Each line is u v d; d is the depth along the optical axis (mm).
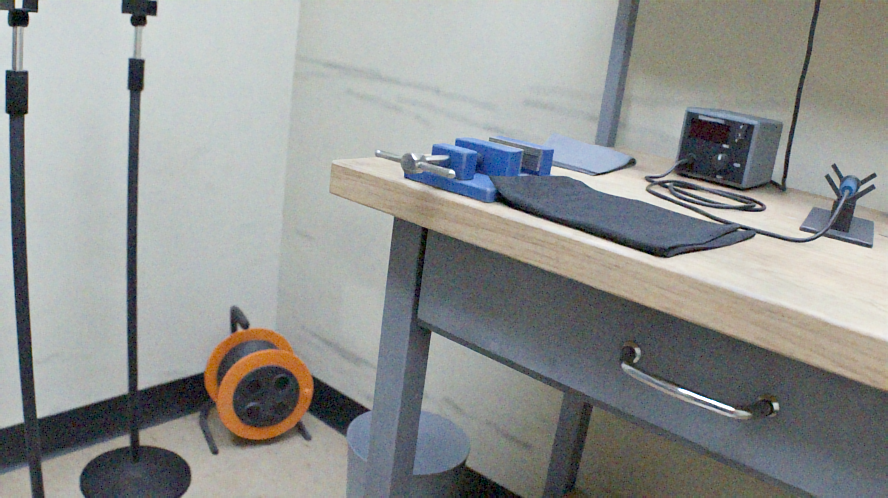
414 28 1563
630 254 576
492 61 1444
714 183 1004
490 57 1446
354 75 1701
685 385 617
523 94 1407
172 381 1809
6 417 1486
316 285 1891
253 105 1778
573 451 1306
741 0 1114
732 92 1146
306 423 1915
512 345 733
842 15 1018
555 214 641
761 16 1098
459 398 1619
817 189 1079
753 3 1103
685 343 612
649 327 633
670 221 693
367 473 910
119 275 1621
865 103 1016
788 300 509
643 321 636
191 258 1761
